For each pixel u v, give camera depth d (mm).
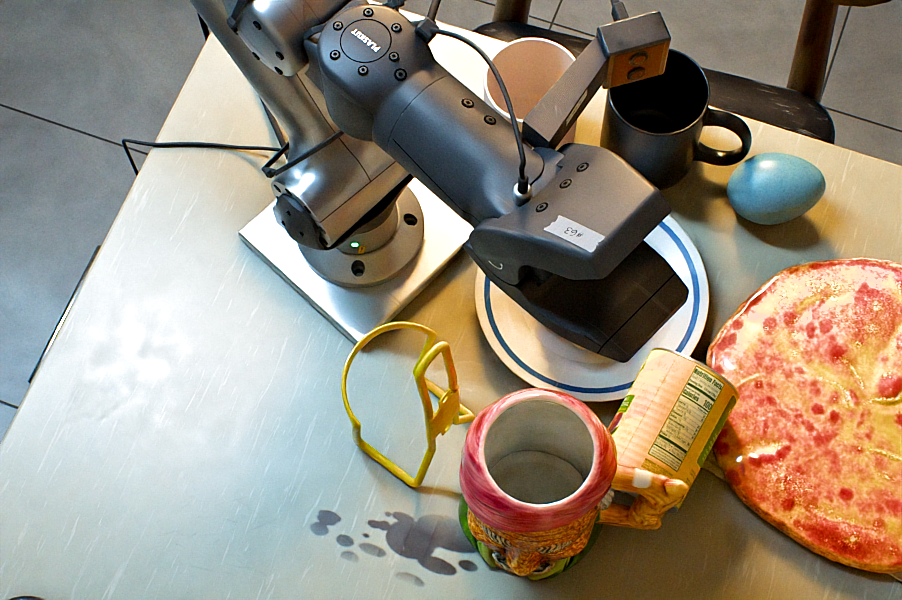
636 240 864
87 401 1226
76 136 2166
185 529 1184
